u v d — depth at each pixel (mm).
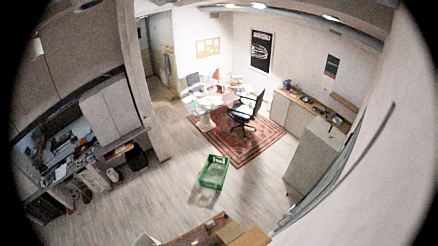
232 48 4850
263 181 2914
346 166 553
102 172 2431
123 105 2089
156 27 4270
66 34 996
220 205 2570
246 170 3109
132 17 1364
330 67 2634
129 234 1950
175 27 3297
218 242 1408
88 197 2277
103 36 1503
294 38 2995
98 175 2187
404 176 77
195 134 3836
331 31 2114
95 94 1643
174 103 4815
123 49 1566
